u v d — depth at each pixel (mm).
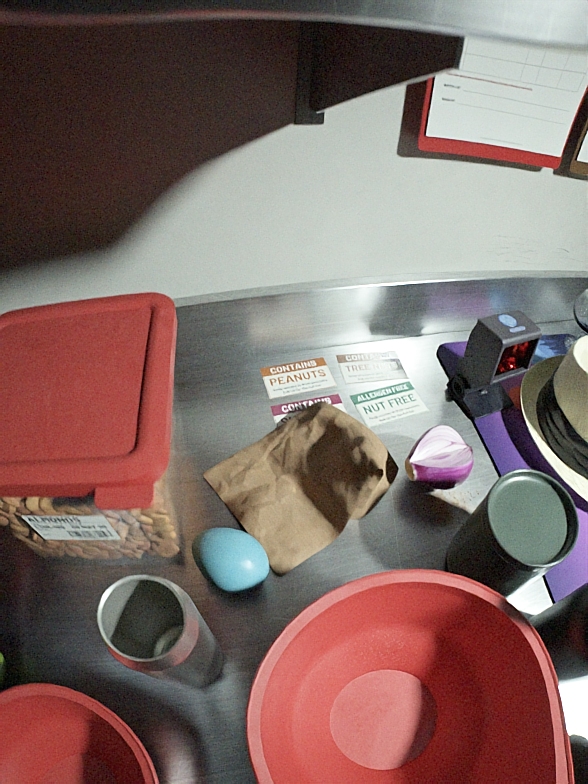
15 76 300
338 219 515
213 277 537
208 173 434
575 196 546
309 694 325
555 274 647
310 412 525
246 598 407
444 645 348
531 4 126
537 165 474
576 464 499
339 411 509
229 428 541
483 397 577
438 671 344
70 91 323
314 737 302
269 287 563
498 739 274
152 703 328
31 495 271
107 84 329
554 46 138
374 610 343
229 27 318
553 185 526
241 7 112
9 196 379
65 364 336
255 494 473
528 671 280
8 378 324
